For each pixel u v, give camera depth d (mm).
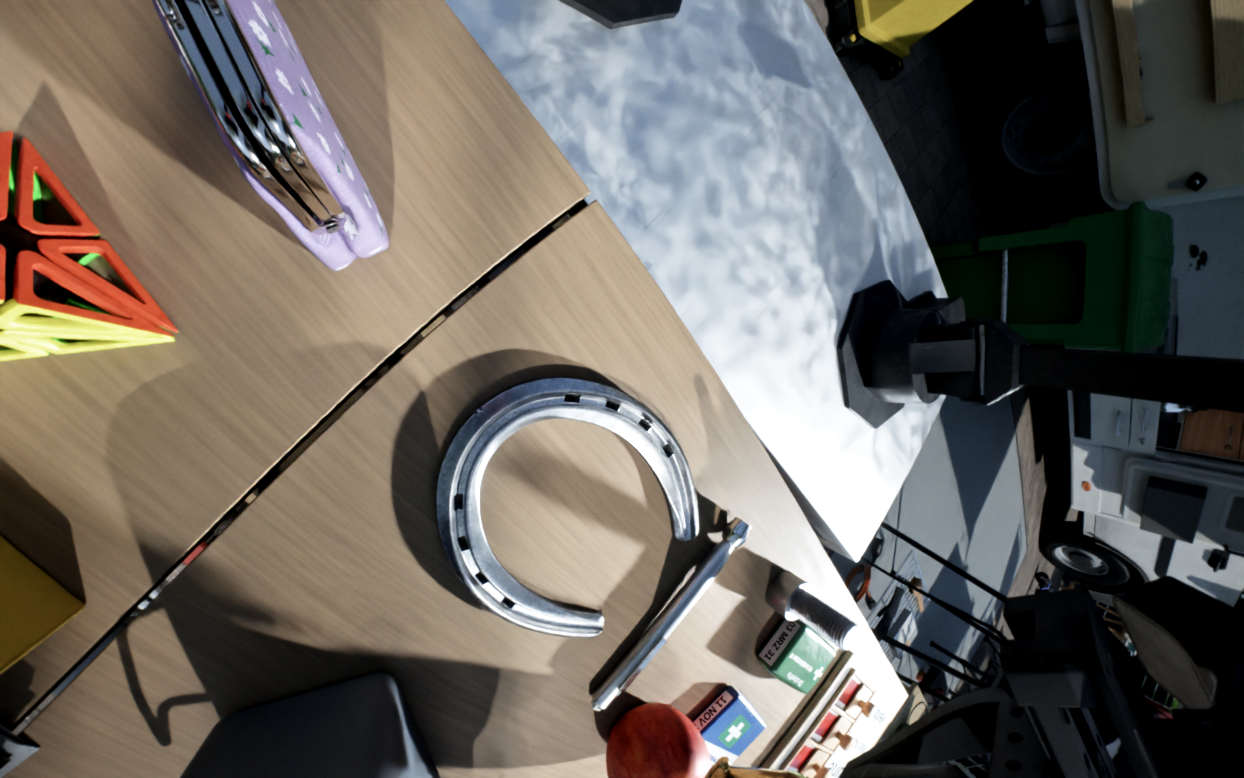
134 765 126
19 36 90
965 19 1689
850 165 480
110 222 111
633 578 222
